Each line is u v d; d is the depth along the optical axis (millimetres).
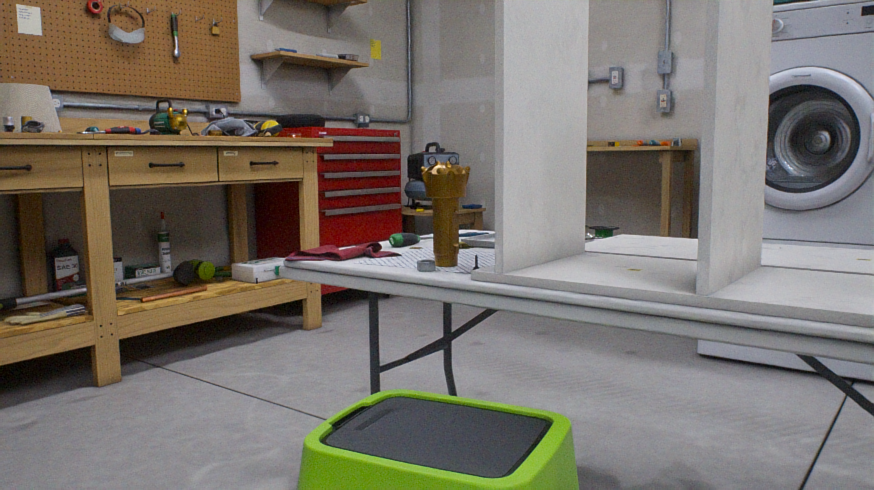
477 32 4362
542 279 1056
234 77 3563
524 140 1125
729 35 910
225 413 2253
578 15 1247
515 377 2594
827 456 1886
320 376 2627
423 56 4636
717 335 895
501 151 1079
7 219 2778
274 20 3773
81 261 3027
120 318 2566
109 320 2532
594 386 2484
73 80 2922
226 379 2600
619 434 2054
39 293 2849
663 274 1079
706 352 2793
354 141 3668
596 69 3914
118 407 2314
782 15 2481
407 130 4728
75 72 2927
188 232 3440
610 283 1008
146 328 2652
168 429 2123
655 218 3797
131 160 2556
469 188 4521
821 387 2443
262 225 3726
